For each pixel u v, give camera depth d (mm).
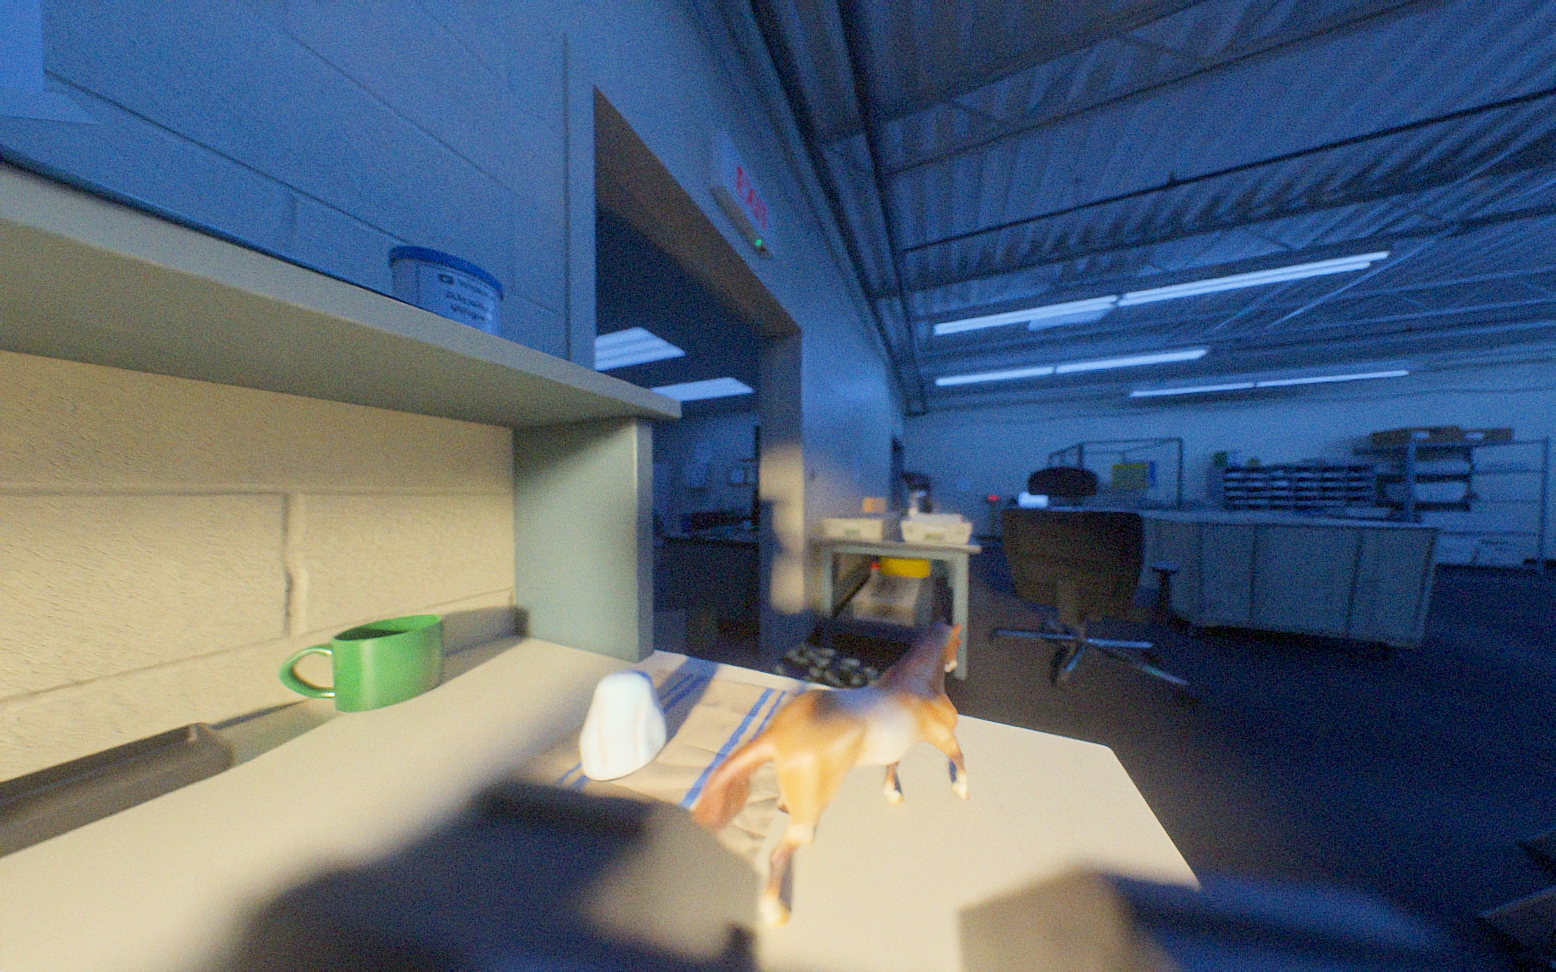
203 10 320
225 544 333
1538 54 1409
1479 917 651
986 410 6196
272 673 357
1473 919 657
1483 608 2589
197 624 321
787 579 1706
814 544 1875
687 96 918
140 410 297
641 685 289
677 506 5514
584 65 644
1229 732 1232
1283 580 1839
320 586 384
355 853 215
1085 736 1210
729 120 1096
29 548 261
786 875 204
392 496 433
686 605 2141
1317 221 2271
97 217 144
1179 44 1380
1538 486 4096
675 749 302
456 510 491
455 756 295
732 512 4339
